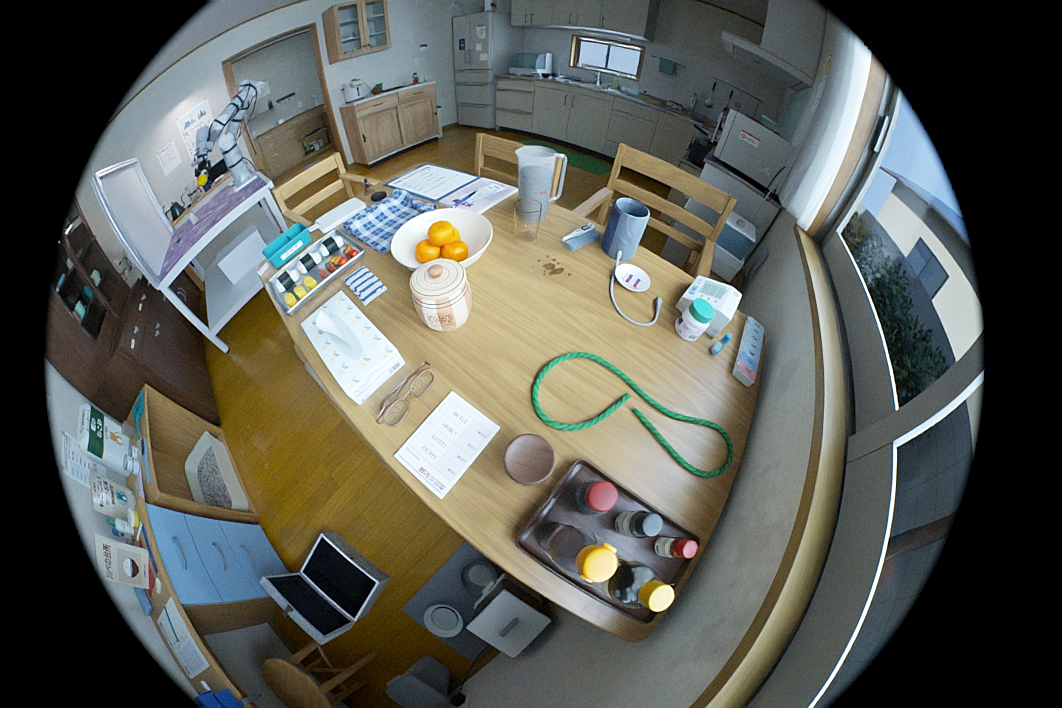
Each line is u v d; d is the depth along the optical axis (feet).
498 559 1.139
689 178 2.539
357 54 4.514
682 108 6.357
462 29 6.103
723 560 0.967
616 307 1.900
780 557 0.628
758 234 3.156
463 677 1.952
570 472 1.332
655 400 1.573
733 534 1.047
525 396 1.572
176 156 2.342
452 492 1.299
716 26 2.804
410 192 2.709
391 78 6.751
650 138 6.853
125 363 1.233
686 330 1.736
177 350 2.786
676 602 1.017
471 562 2.807
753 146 2.413
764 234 3.168
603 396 1.582
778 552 0.660
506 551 1.161
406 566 2.788
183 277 4.148
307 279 1.928
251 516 2.586
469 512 1.252
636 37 4.707
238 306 4.008
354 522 3.005
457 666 2.081
